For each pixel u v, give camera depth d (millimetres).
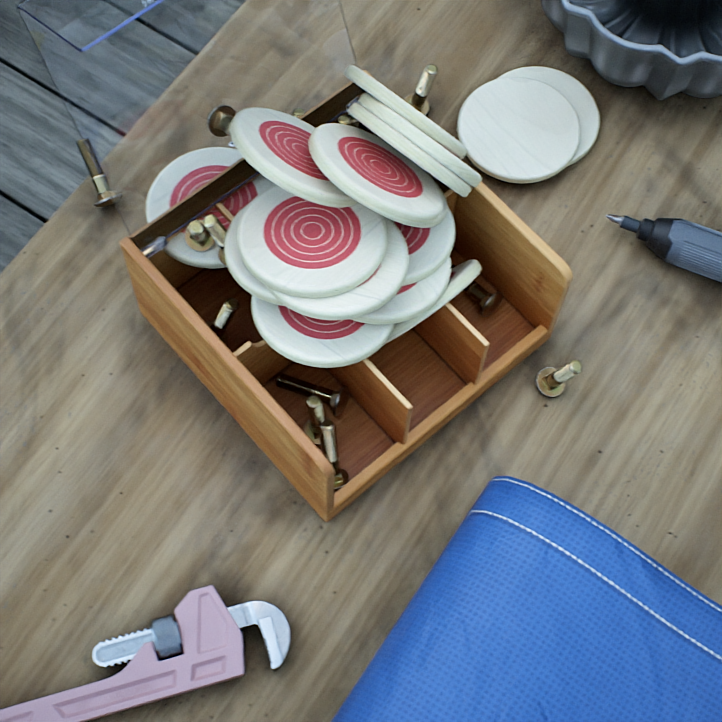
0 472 927
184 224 908
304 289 821
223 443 941
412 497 927
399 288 842
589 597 801
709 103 1078
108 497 921
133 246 883
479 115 1044
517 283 953
